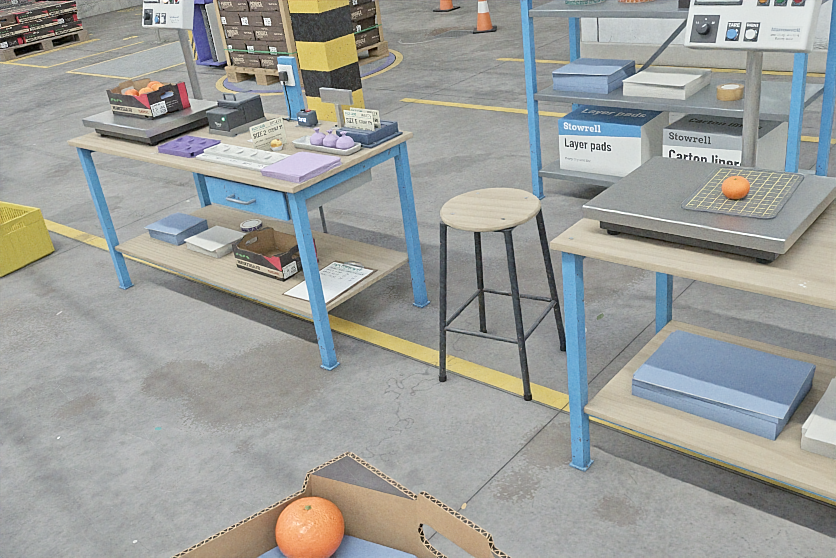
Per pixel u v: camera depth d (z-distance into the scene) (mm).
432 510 724
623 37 6626
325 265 3432
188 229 3844
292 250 3339
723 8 2058
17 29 10718
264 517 758
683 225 1951
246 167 3004
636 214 2025
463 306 2983
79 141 3655
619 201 2109
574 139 4140
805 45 1949
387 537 771
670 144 3831
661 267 1962
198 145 3285
